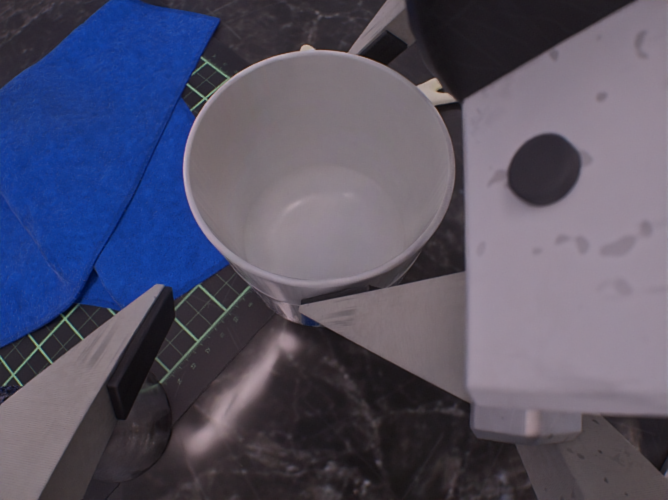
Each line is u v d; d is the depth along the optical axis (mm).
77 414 57
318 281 101
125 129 277
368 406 236
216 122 127
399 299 81
